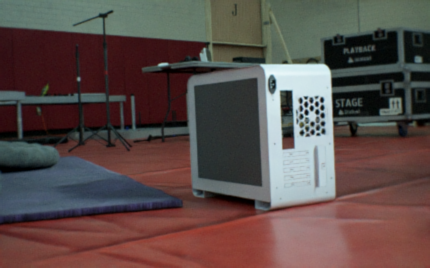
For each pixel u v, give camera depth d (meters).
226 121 1.764
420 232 1.242
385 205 1.597
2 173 3.019
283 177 1.603
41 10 11.124
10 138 10.150
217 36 8.312
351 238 1.215
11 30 10.640
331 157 1.684
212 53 8.104
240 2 8.673
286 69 1.619
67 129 11.445
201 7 14.118
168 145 5.325
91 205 1.686
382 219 1.403
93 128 11.866
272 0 15.020
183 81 13.566
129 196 1.857
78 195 2.003
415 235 1.215
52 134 11.213
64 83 11.366
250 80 1.645
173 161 3.454
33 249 1.249
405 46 4.919
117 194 1.939
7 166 2.979
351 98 5.198
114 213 1.671
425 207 1.538
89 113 11.750
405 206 1.567
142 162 3.486
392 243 1.154
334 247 1.143
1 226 1.545
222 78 1.774
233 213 1.581
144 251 1.183
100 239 1.321
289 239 1.232
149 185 2.310
